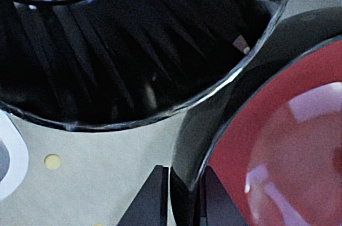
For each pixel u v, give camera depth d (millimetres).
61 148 270
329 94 276
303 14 226
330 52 258
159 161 286
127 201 289
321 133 284
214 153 262
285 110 277
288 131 282
